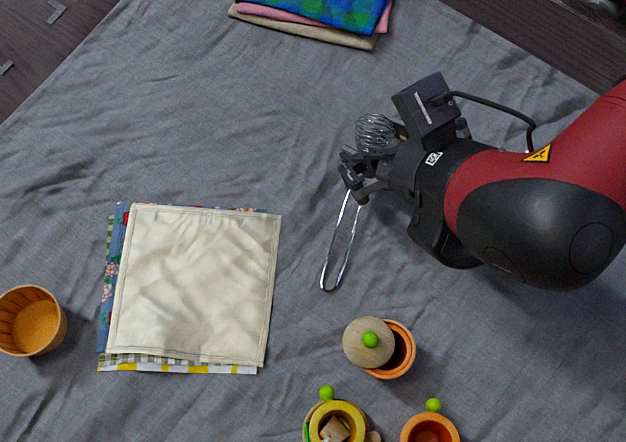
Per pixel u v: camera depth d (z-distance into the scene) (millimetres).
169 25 876
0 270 789
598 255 508
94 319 770
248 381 742
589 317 760
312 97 843
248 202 806
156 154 826
